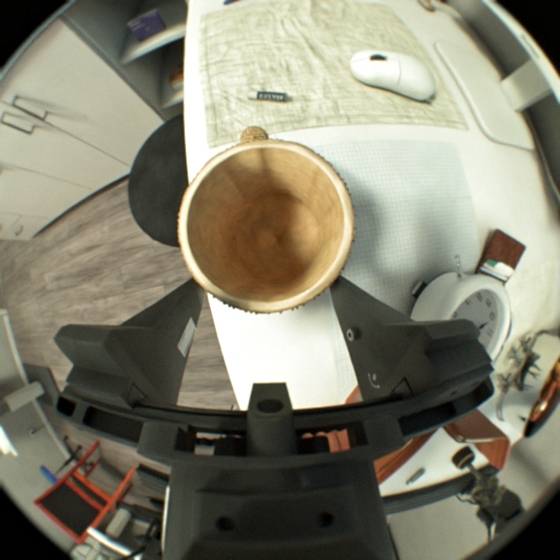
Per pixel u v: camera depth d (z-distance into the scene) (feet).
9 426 2.172
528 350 0.581
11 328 3.649
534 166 0.553
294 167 0.363
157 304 0.280
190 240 0.330
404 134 0.600
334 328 0.672
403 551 2.010
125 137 1.893
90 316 3.325
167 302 0.287
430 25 0.491
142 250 3.150
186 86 0.608
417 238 0.634
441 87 0.555
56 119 1.007
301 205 0.582
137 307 3.245
